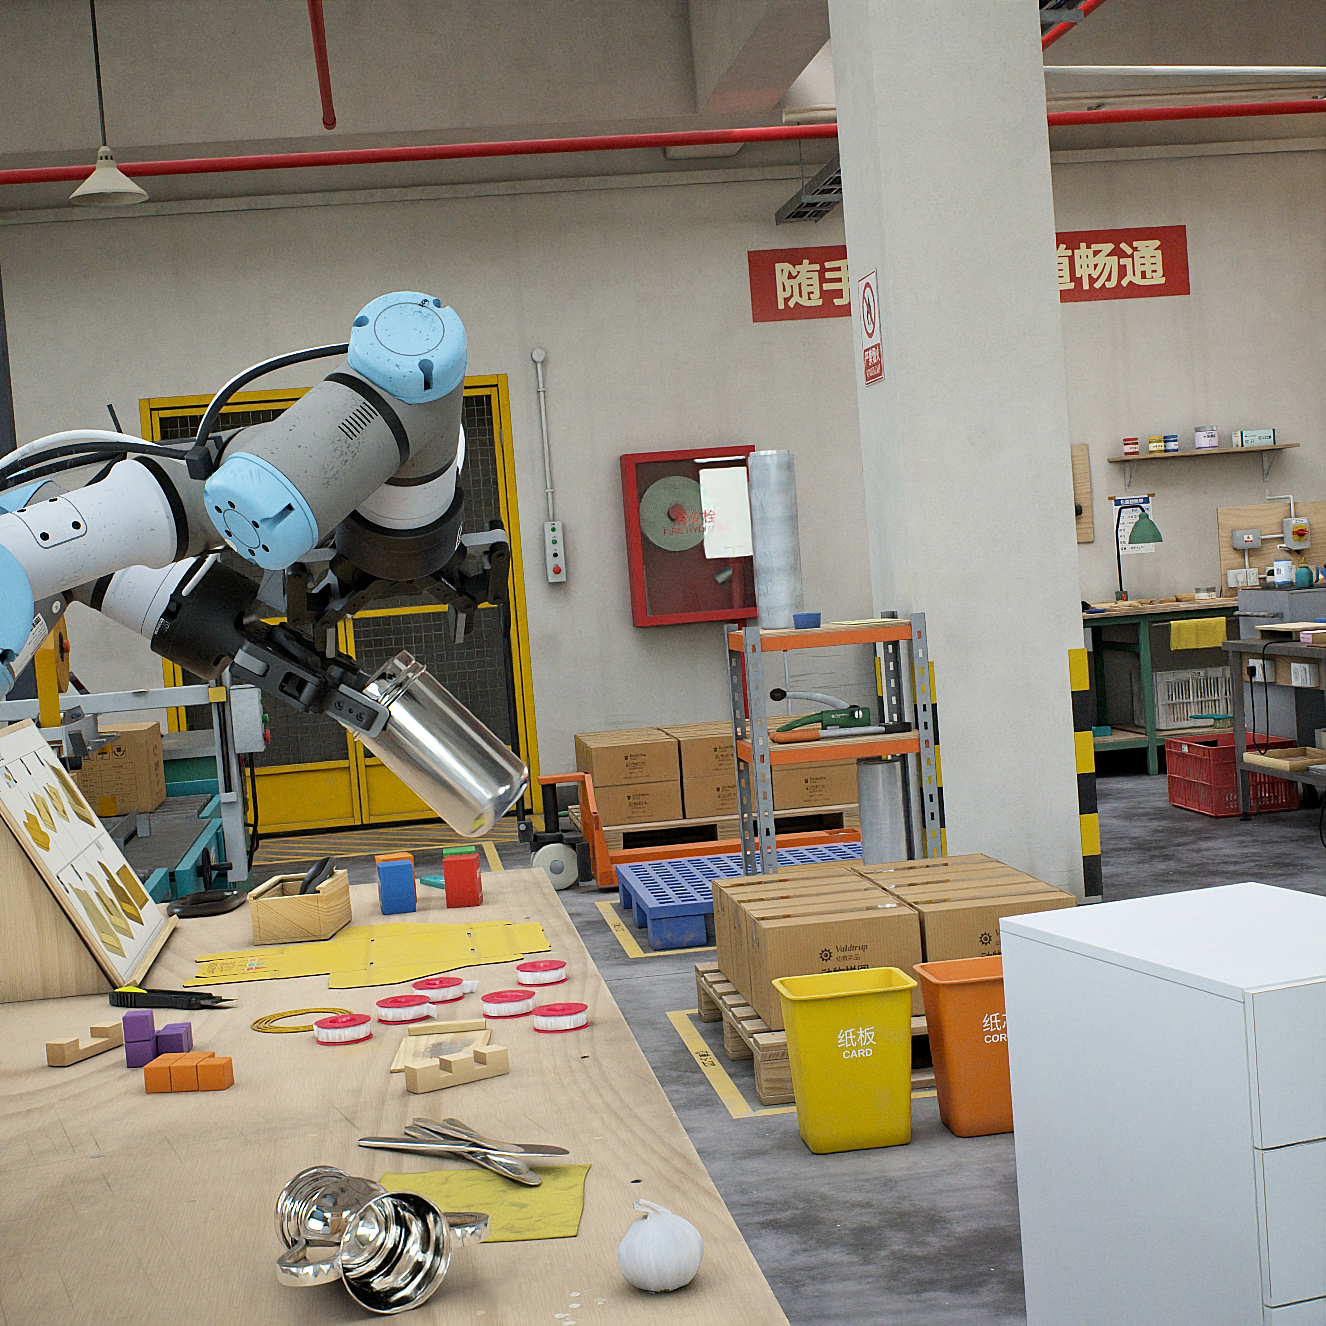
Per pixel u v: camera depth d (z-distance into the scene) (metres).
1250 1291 2.337
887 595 6.390
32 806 2.398
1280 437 11.119
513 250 10.578
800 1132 4.428
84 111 9.271
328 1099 1.754
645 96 9.577
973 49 6.055
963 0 6.045
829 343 10.797
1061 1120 2.720
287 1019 2.094
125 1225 1.442
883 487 6.323
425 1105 1.709
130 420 10.378
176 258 10.373
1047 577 6.146
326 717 12.636
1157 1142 2.498
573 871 8.122
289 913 2.542
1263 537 10.769
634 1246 1.218
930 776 6.122
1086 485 10.982
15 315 10.289
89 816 2.669
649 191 10.651
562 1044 1.890
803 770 8.932
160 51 9.301
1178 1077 2.441
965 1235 3.737
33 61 9.235
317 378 10.483
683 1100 4.828
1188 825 8.518
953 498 6.101
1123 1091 2.563
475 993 2.151
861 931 4.842
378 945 2.469
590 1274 1.269
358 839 10.244
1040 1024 2.751
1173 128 10.978
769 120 9.843
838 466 10.829
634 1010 5.840
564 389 10.638
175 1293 1.292
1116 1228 2.609
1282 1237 2.302
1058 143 10.904
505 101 9.499
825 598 10.849
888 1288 3.502
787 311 10.760
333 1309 1.242
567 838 7.995
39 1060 1.992
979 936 4.876
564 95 9.531
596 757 8.819
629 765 8.837
